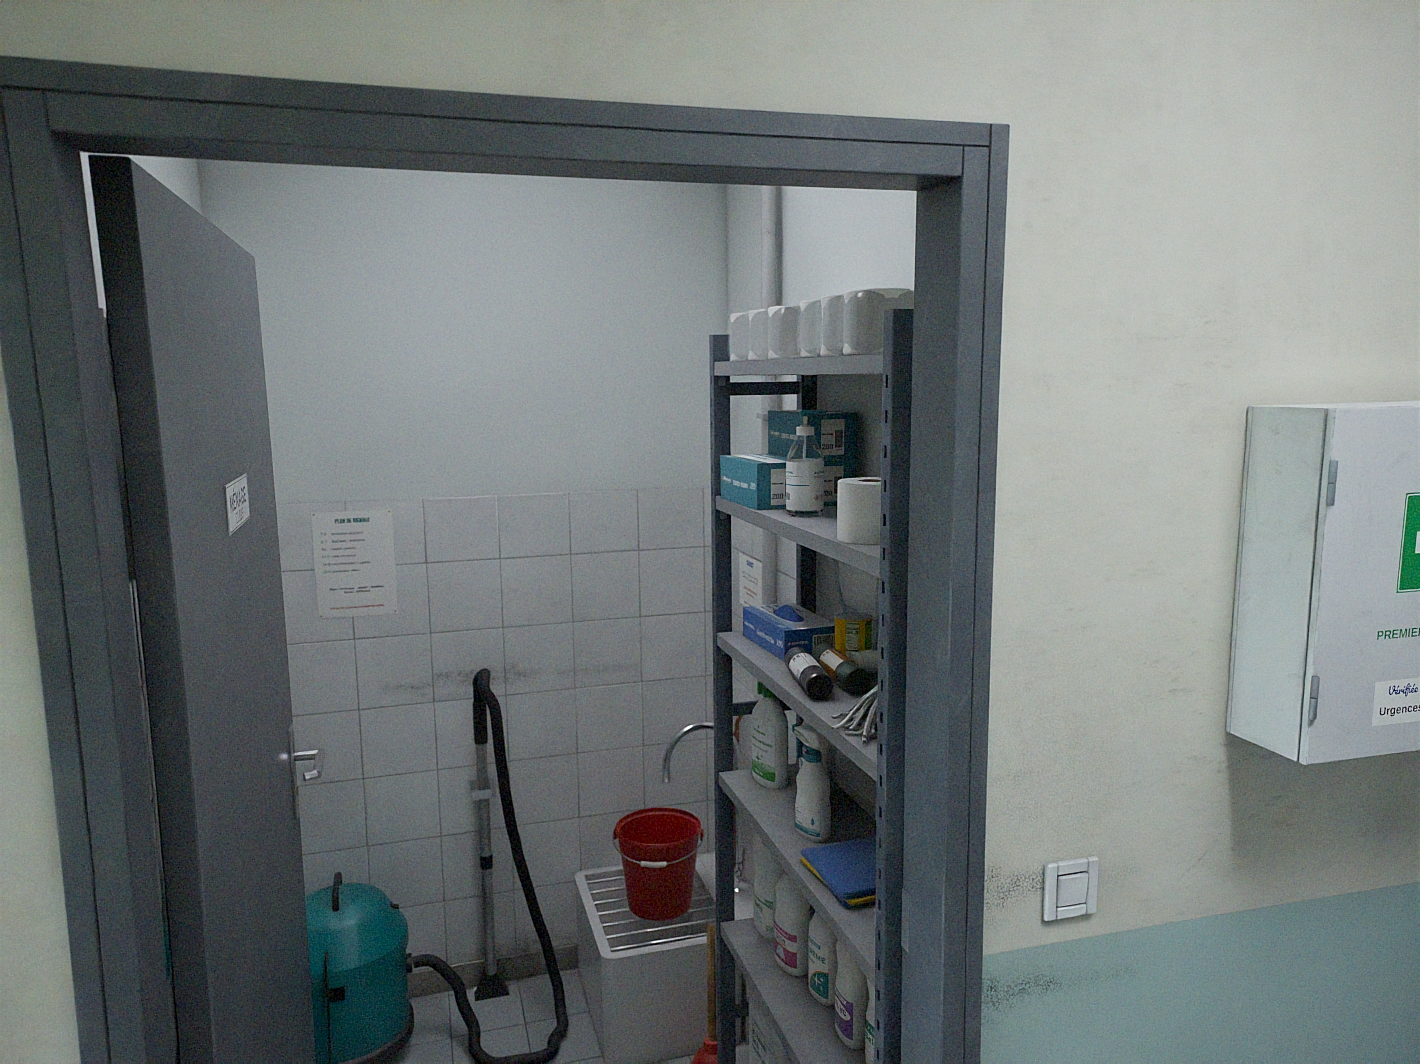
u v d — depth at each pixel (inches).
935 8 47.40
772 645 86.45
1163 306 53.11
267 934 68.29
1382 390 57.74
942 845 54.02
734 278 116.04
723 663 94.73
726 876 98.08
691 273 117.53
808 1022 83.53
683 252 116.92
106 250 44.71
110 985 43.39
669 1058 109.24
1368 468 51.48
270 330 106.38
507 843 121.49
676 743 114.15
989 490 51.40
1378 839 62.70
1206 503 55.69
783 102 46.10
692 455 120.78
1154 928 58.99
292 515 109.49
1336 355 56.54
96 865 42.53
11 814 41.82
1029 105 49.39
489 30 42.32
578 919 121.84
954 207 49.31
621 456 118.45
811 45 46.07
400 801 117.24
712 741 126.82
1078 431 52.85
